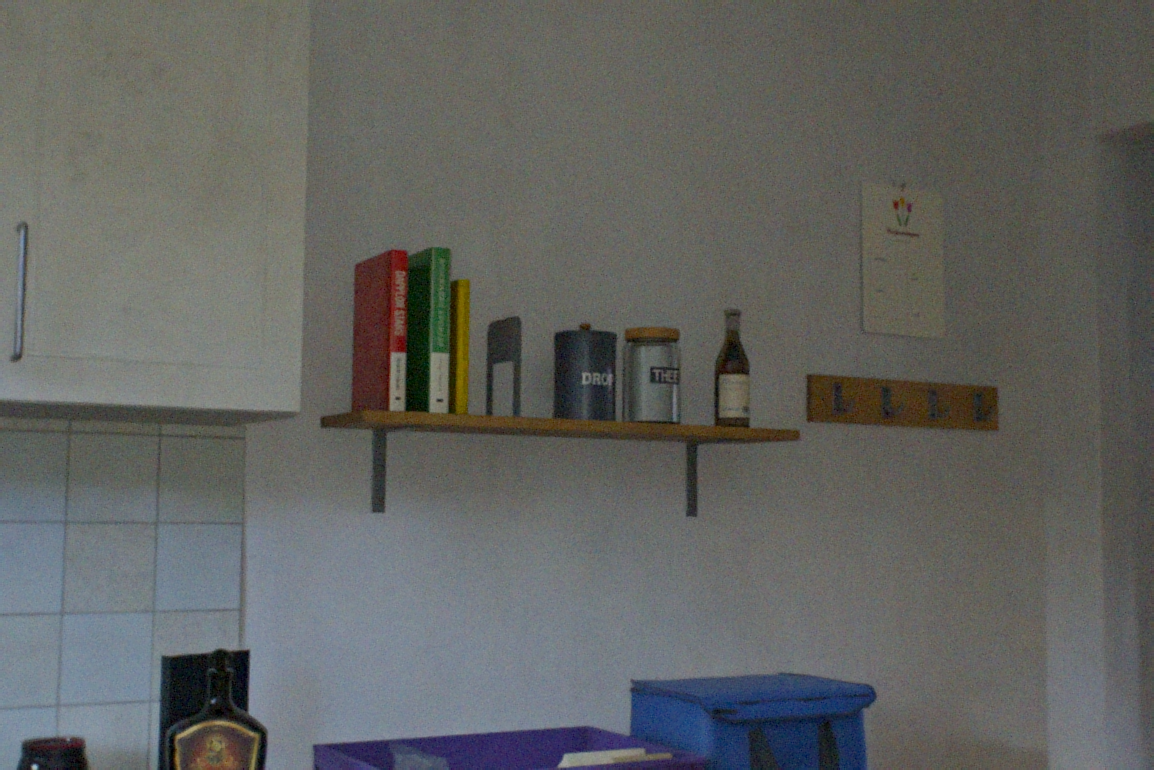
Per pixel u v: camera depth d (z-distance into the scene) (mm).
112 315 1853
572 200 2572
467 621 2417
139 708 2147
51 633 2095
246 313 1937
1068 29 3077
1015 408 3051
